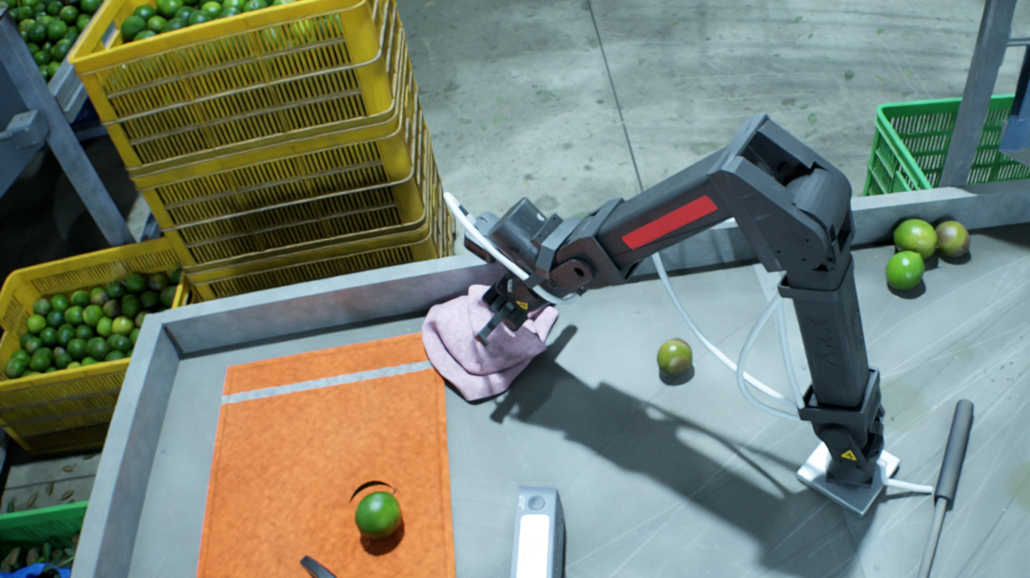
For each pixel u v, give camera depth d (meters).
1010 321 1.101
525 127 2.597
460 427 1.019
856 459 0.863
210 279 1.777
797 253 0.680
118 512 0.892
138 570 0.895
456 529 0.931
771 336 1.096
